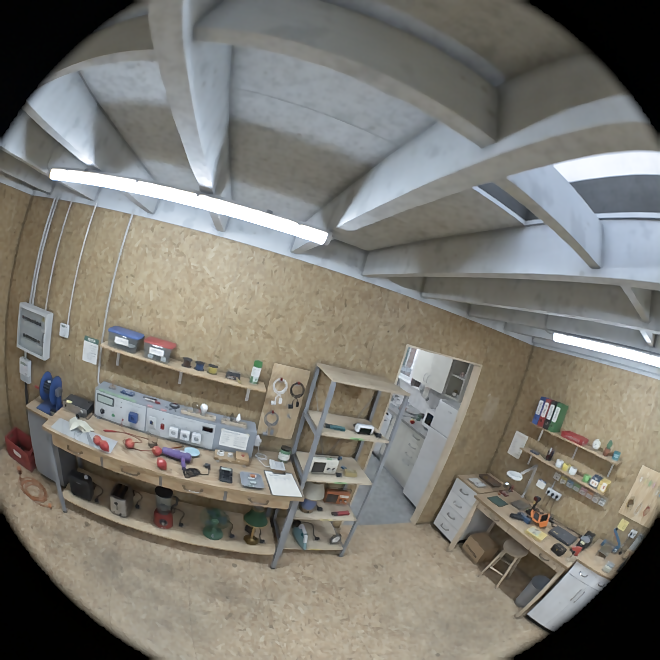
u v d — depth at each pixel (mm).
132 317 2059
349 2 300
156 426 2015
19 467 1355
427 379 4600
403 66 349
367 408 2711
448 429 3476
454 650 1071
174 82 385
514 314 2310
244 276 2275
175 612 1125
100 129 803
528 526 2019
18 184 1220
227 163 1202
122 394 1961
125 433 1858
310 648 1161
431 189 645
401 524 3111
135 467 1575
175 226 2070
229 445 2197
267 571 1939
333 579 2023
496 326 3029
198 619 1156
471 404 3077
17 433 1645
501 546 2607
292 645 1163
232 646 996
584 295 1188
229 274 2241
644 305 723
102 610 670
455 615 1574
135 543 1628
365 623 1511
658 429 1320
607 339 1416
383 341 2665
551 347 2996
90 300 1929
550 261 869
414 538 2848
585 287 1187
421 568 2312
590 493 1860
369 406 2713
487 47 314
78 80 430
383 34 331
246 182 1525
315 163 1110
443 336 2841
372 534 2827
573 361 2654
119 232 1936
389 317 2652
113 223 1908
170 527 1854
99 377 2017
